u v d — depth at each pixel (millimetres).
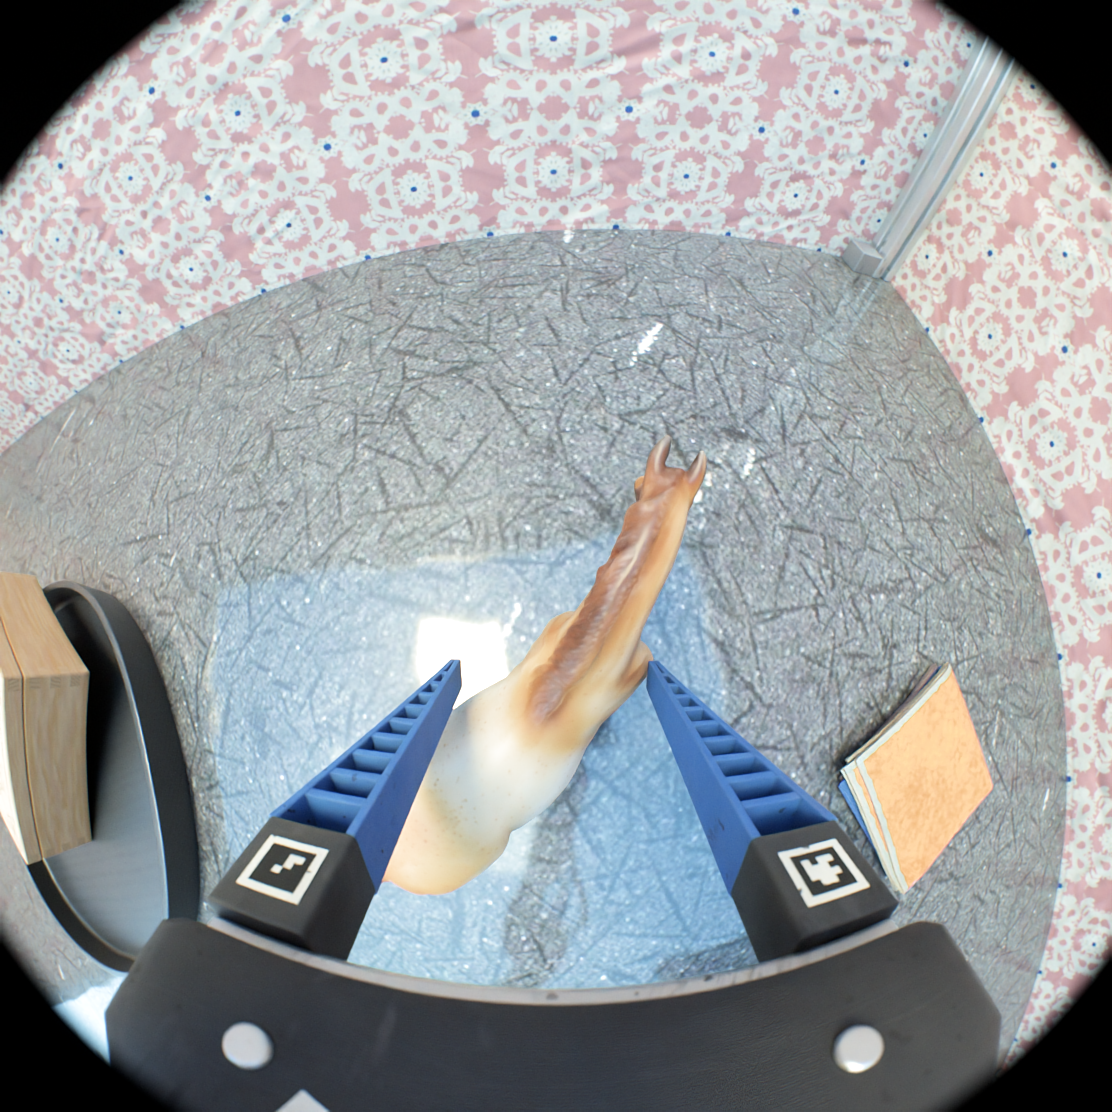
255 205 258
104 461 298
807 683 241
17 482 299
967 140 156
